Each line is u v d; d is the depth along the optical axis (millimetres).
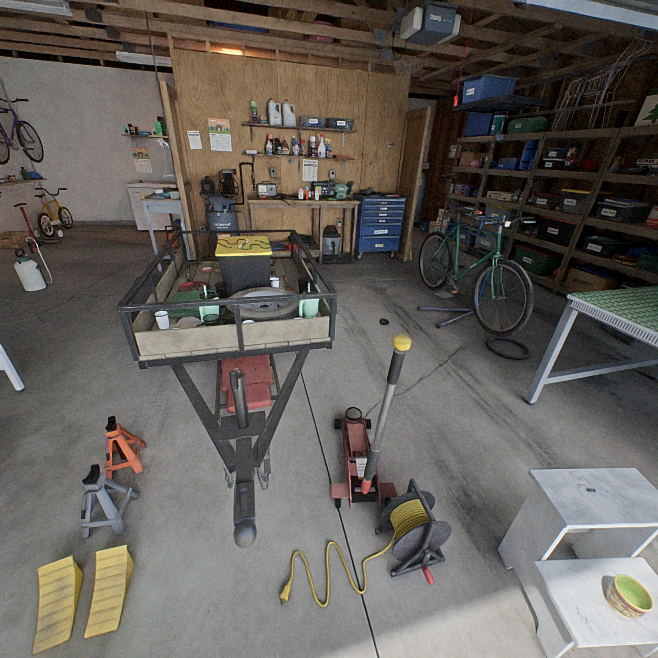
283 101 4034
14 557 1214
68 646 1005
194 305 1591
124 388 2085
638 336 1437
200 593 1140
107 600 1089
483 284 3165
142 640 1025
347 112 4278
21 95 5102
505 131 5177
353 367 2401
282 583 1176
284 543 1297
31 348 2443
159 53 4441
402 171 4790
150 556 1236
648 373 2497
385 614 1109
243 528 987
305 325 1827
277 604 1121
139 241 5327
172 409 1936
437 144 6976
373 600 1143
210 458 1640
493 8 2658
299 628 1067
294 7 2782
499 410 2051
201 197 3971
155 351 1665
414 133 4369
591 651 1046
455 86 5624
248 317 1904
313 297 1743
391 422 1917
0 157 4826
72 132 5476
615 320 1521
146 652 1001
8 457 1595
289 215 4729
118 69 5247
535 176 4185
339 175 4640
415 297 3672
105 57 4746
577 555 1297
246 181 4363
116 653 996
